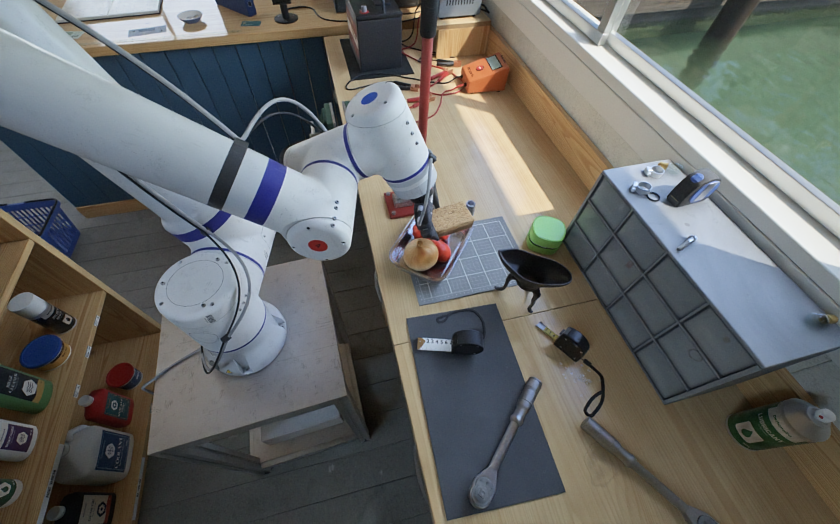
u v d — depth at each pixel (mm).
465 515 592
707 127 763
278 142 2028
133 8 1630
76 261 1947
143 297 1826
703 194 663
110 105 392
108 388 1468
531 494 611
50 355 1093
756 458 653
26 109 363
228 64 1641
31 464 976
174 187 449
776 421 590
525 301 833
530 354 759
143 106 414
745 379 644
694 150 731
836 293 554
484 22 1420
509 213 994
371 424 1498
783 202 644
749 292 579
